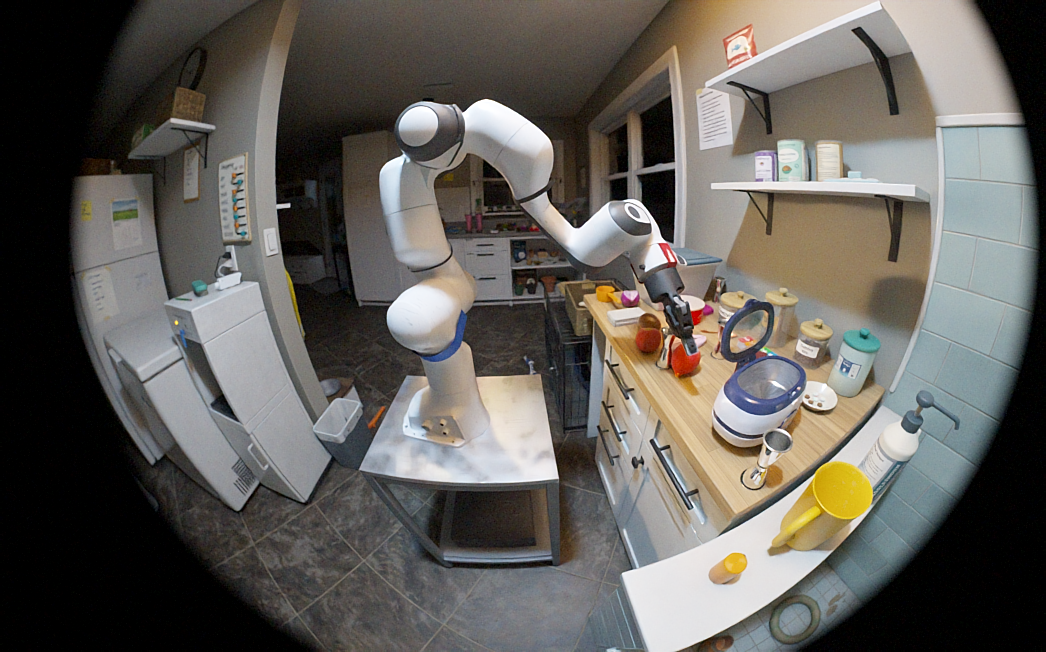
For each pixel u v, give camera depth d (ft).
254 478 1.434
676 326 1.486
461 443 1.540
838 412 0.922
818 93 1.485
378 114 8.580
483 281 10.051
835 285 1.536
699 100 3.280
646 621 0.279
